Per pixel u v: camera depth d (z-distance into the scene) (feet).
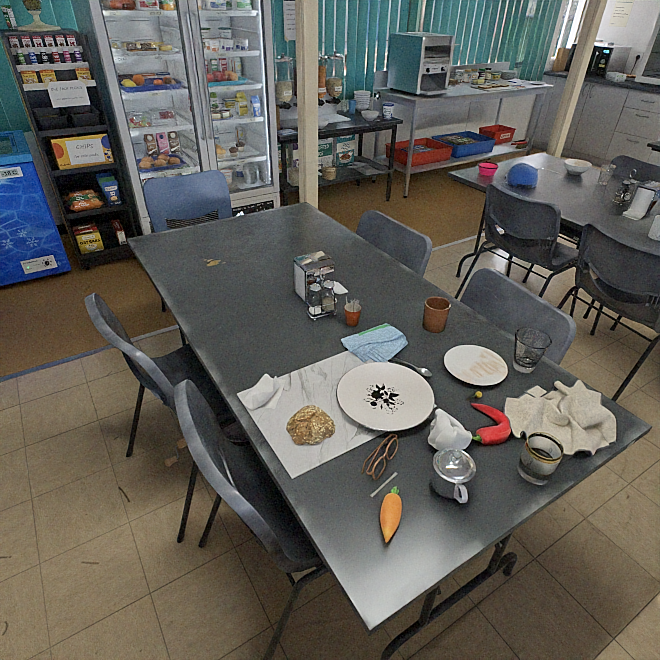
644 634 4.814
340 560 2.932
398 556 2.960
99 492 6.038
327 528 3.105
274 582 5.165
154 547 5.461
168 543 5.503
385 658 4.279
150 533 5.599
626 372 8.167
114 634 4.721
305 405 4.008
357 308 4.988
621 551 5.530
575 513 5.924
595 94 17.101
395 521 3.024
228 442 4.556
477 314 5.208
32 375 7.813
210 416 4.203
